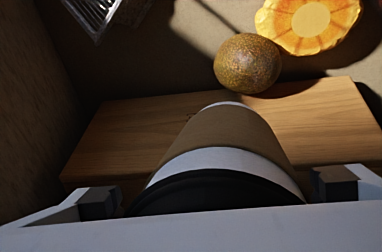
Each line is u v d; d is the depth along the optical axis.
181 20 0.444
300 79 0.473
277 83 0.459
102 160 0.393
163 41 0.463
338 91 0.418
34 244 0.063
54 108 0.471
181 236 0.058
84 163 0.395
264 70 0.381
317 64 0.458
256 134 0.132
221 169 0.096
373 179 0.095
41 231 0.068
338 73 0.462
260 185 0.093
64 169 0.393
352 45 0.439
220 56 0.406
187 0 0.428
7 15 0.403
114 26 0.459
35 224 0.094
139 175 0.368
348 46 0.440
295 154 0.343
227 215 0.064
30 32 0.440
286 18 0.391
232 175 0.094
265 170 0.104
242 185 0.092
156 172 0.124
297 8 0.382
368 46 0.437
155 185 0.100
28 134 0.413
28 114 0.418
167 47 0.467
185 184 0.095
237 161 0.105
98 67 0.498
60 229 0.067
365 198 0.094
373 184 0.091
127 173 0.369
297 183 0.117
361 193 0.095
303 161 0.334
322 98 0.412
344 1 0.372
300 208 0.064
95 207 0.105
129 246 0.057
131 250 0.056
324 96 0.415
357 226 0.055
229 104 0.168
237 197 0.090
